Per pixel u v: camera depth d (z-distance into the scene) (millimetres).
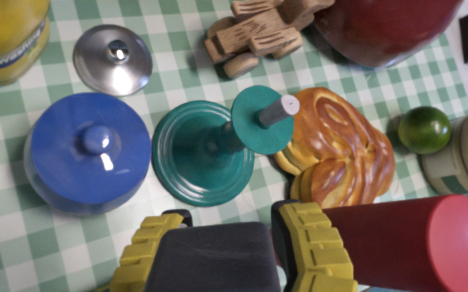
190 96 389
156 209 353
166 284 65
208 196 366
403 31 411
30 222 311
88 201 267
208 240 77
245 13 352
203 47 407
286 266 141
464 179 457
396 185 476
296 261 132
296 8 362
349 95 475
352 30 422
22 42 278
